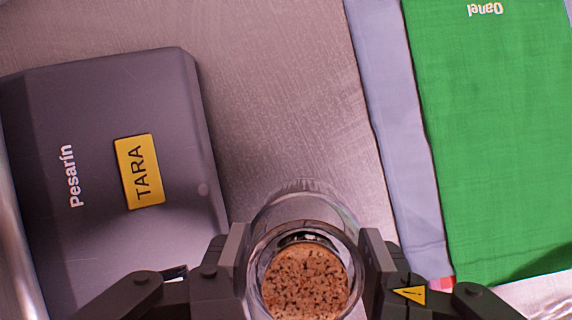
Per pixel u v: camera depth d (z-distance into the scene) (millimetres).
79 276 180
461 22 219
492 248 224
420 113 224
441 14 219
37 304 159
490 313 99
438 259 228
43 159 177
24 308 155
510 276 225
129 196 186
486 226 224
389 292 110
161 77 198
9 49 235
